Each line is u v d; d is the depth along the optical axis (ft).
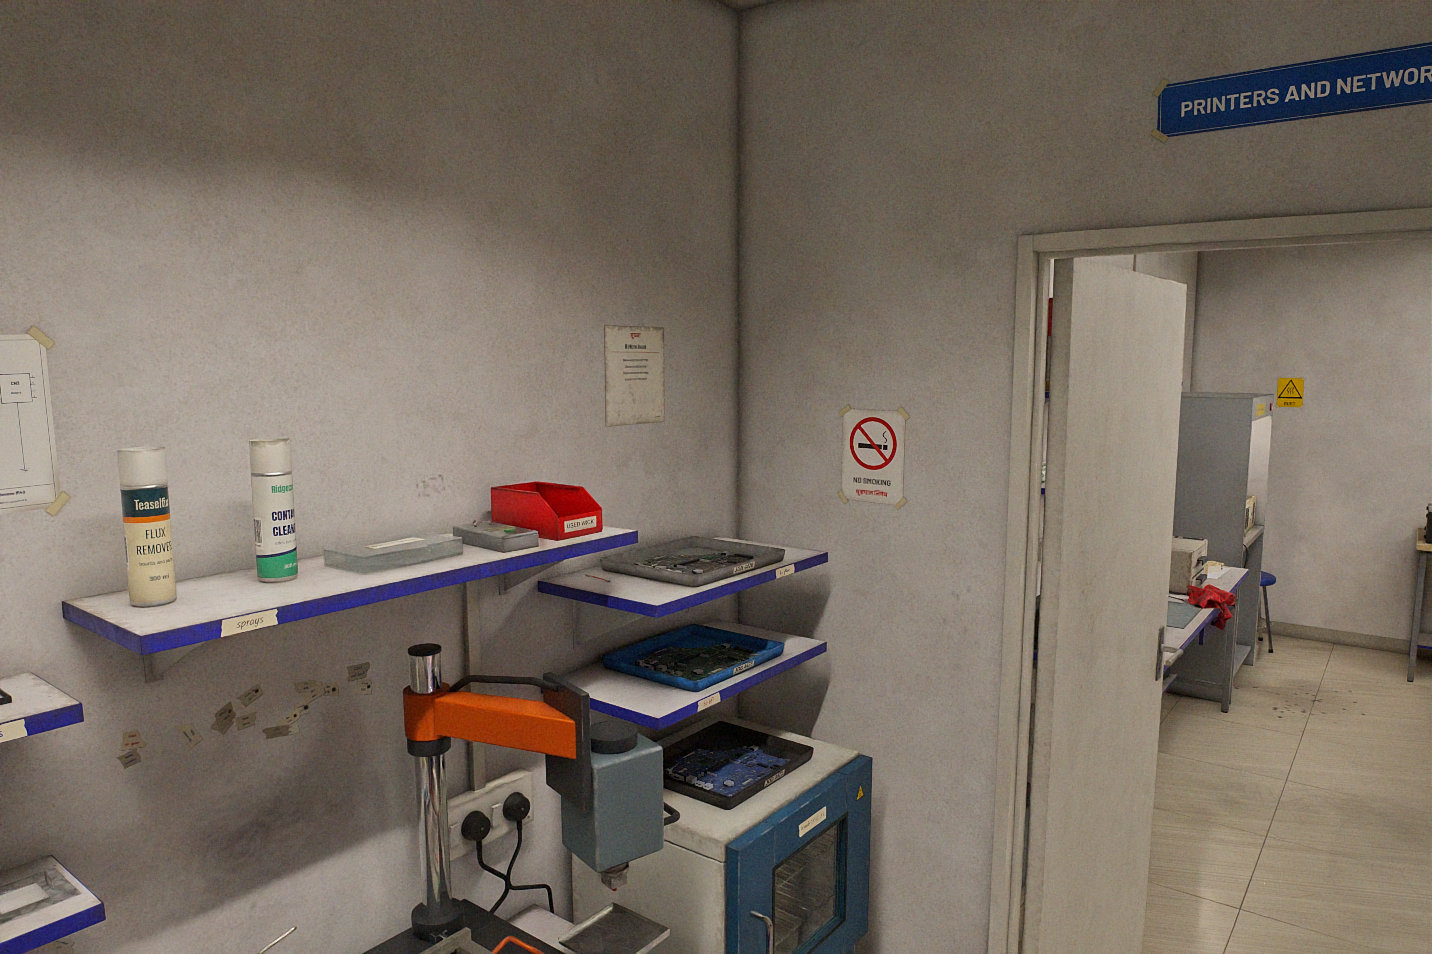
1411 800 12.587
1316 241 5.010
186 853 4.247
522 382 5.628
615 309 6.207
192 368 4.118
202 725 4.268
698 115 6.721
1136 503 7.573
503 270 5.448
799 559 6.461
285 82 4.341
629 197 6.229
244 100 4.198
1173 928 9.815
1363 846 11.410
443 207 5.089
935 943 6.795
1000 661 6.283
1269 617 19.094
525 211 5.542
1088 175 5.627
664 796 5.878
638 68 6.198
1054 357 6.173
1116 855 8.027
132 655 4.006
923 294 6.350
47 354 3.668
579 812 4.639
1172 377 8.135
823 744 6.674
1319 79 4.862
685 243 6.719
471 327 5.301
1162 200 5.394
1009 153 5.900
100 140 3.753
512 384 5.569
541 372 5.741
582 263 5.940
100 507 3.865
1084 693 6.927
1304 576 19.893
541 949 4.851
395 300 4.902
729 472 7.350
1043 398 6.079
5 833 3.664
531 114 5.518
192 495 4.160
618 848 4.608
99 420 3.837
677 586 5.698
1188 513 16.351
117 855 4.009
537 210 5.614
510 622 5.697
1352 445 19.124
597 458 6.183
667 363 6.665
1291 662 18.475
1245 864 11.052
